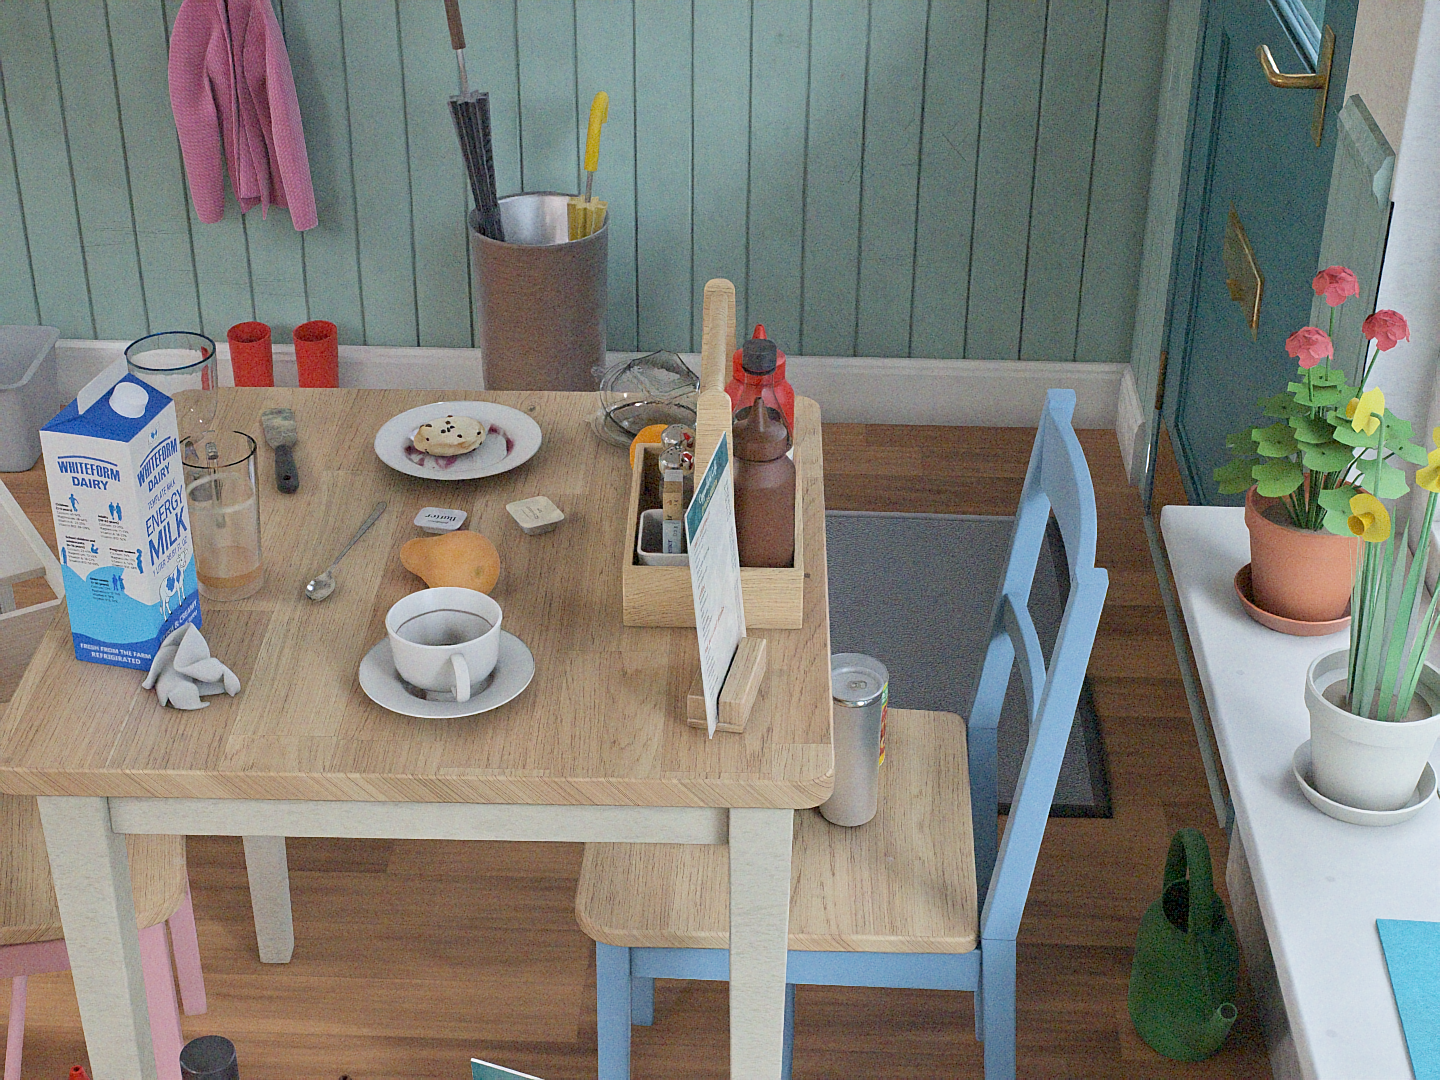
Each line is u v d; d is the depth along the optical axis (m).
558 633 2.033
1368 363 2.342
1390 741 1.936
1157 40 3.657
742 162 3.788
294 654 2.000
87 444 1.869
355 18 3.689
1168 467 3.539
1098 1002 2.717
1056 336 3.926
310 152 3.808
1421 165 2.232
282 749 1.877
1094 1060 2.632
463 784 1.850
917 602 3.484
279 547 2.159
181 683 1.913
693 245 3.867
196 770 1.852
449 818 1.929
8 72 3.757
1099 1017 2.695
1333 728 1.956
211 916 2.843
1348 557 2.213
